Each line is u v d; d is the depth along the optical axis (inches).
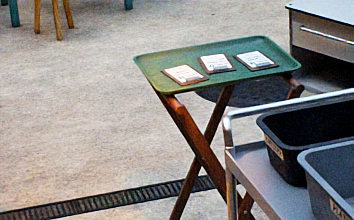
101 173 168.20
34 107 194.46
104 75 207.00
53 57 217.99
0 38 230.91
